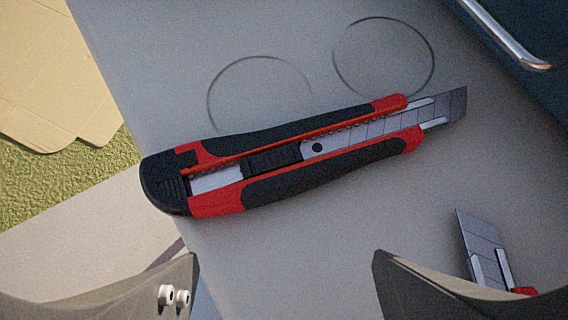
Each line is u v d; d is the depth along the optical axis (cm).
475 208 20.1
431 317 9.5
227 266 19.0
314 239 19.5
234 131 21.7
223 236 19.5
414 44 24.0
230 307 18.4
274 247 19.3
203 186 19.7
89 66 107.3
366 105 20.7
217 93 22.6
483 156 21.2
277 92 22.7
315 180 19.2
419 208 20.1
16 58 108.1
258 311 18.2
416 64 23.5
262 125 21.9
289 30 24.4
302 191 19.7
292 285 18.7
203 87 22.8
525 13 19.3
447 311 8.6
